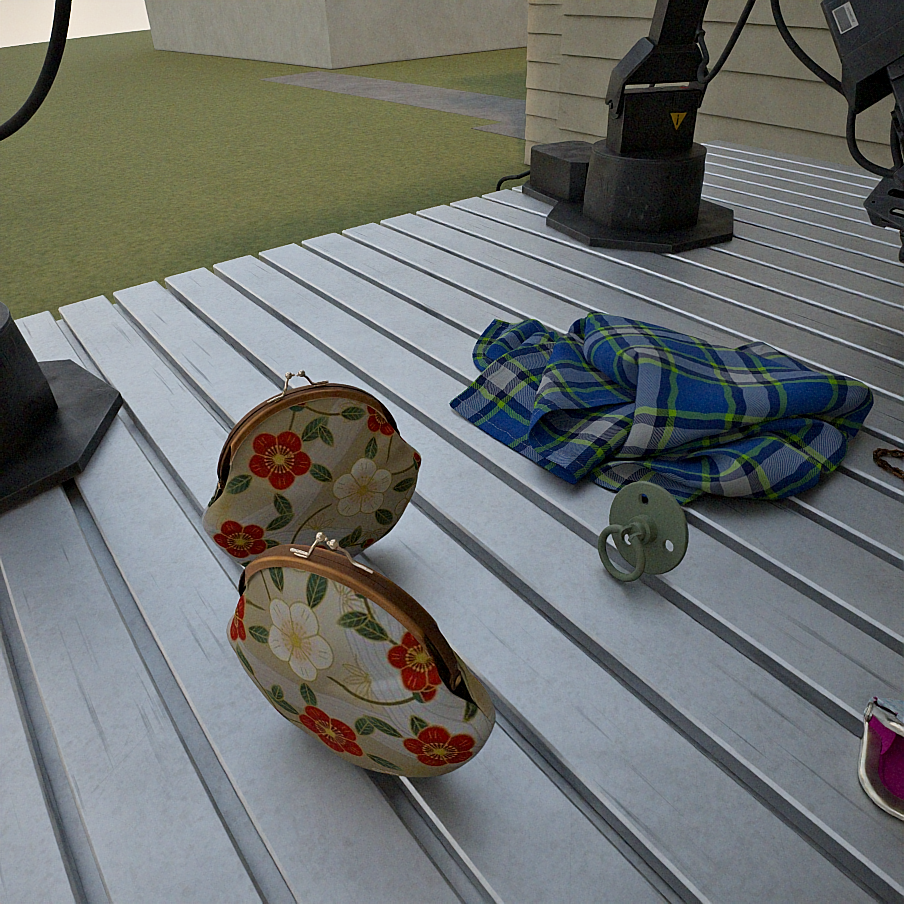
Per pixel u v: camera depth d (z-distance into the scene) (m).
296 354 0.543
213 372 0.525
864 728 0.260
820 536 0.355
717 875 0.224
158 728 0.277
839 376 0.403
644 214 0.722
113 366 0.540
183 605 0.332
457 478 0.406
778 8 0.471
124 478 0.418
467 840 0.237
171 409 0.482
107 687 0.294
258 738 0.272
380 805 0.249
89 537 0.393
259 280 0.677
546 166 0.854
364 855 0.234
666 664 0.294
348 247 0.746
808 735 0.264
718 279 0.640
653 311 0.586
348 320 0.591
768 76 2.223
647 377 0.400
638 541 0.319
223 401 0.489
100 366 0.542
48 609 0.332
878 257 0.679
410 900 0.222
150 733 0.275
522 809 0.246
